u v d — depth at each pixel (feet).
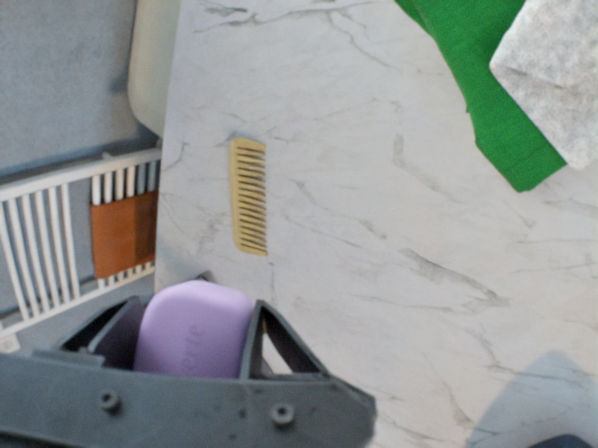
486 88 0.889
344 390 0.256
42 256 3.444
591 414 0.946
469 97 0.916
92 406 0.238
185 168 1.931
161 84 2.679
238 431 0.231
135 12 2.880
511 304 1.068
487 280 1.103
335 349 1.617
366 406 0.245
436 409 1.357
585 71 0.725
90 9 2.559
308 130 1.379
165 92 2.673
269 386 0.259
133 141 3.654
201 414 0.240
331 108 1.290
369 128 1.222
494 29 0.830
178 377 0.264
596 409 0.933
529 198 0.956
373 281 1.389
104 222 3.539
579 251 0.891
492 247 1.067
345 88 1.232
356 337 1.520
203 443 0.223
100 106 3.153
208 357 0.437
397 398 1.471
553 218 0.922
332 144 1.332
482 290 1.123
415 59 1.052
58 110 2.845
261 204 1.647
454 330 1.224
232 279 1.943
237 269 1.891
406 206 1.220
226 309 0.441
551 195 0.911
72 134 3.076
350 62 1.190
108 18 2.727
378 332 1.440
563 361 0.983
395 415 1.504
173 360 0.440
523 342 1.066
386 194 1.254
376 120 1.198
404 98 1.114
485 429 1.229
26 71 2.438
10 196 2.637
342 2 1.134
